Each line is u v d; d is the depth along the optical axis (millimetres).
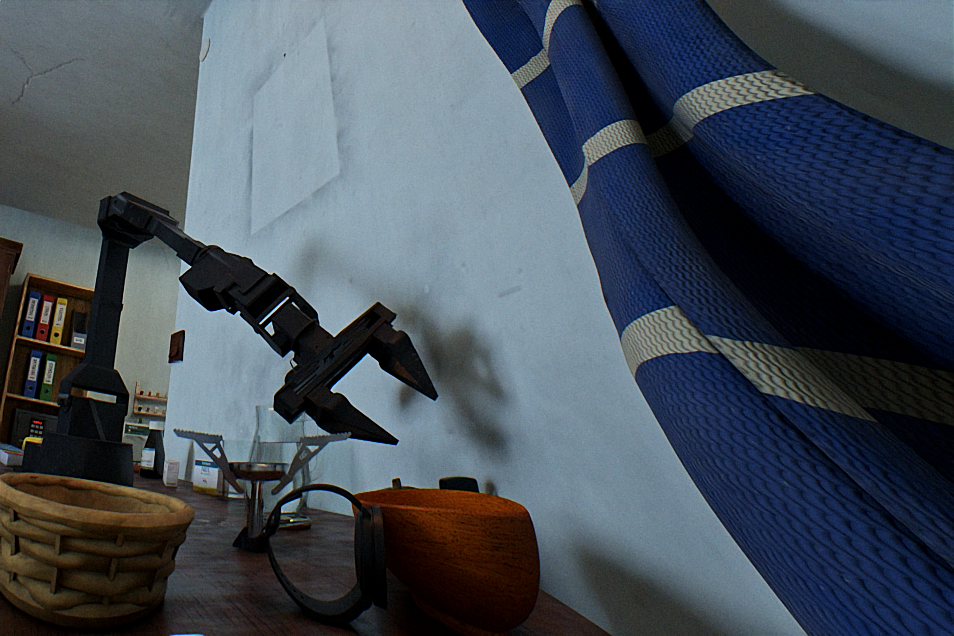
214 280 555
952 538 180
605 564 305
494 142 544
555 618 284
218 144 1445
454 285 527
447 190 595
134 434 2800
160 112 2598
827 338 239
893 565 181
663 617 286
